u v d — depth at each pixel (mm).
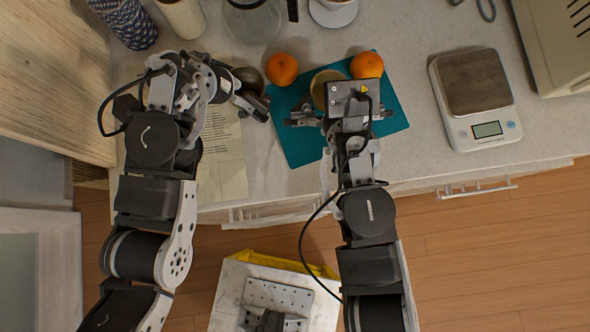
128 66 660
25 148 1283
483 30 668
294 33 671
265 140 629
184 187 380
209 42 669
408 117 635
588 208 1477
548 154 619
